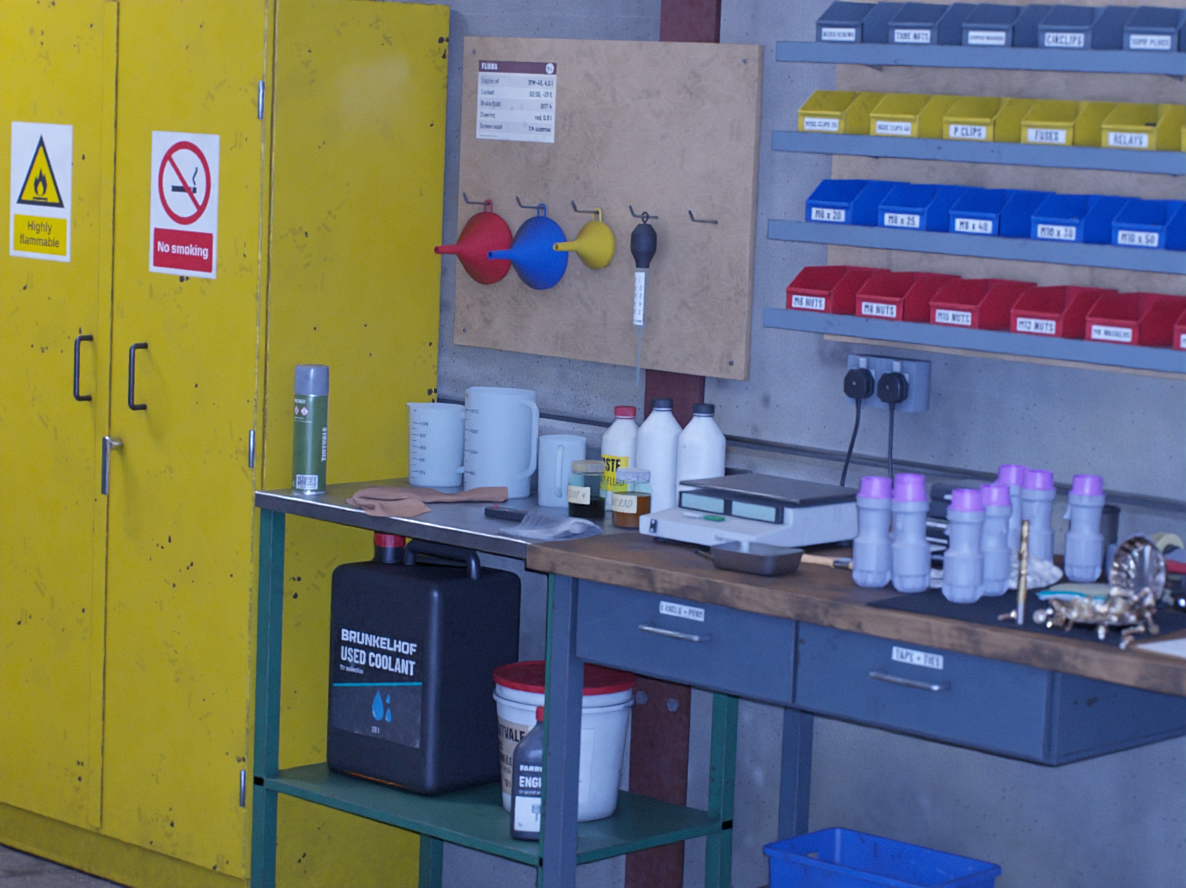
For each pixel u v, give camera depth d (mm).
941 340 4954
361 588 5697
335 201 5799
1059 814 5091
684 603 4754
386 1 5838
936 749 5261
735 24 5477
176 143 5829
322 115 5752
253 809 5771
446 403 6068
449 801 5614
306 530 5837
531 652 5928
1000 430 5128
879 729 5345
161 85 5850
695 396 5595
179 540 5894
